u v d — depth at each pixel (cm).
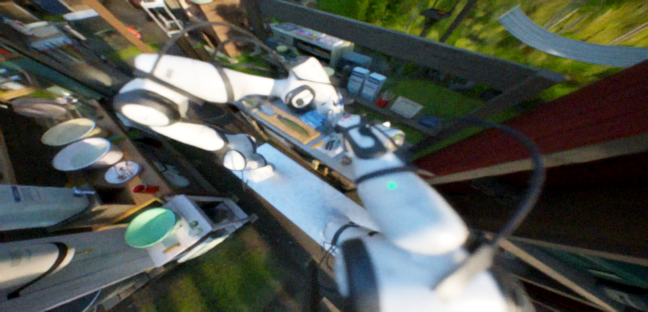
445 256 15.4
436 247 13.7
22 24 191.7
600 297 63.4
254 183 90.5
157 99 29.8
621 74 36.1
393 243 16.6
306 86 38.6
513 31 160.7
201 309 121.5
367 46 68.9
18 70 179.1
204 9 230.2
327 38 198.6
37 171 89.5
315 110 119.5
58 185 90.6
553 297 105.6
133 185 95.6
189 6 263.2
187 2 258.3
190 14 271.2
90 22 296.9
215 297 125.2
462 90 261.1
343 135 33.6
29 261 46.6
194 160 193.0
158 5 316.5
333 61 206.5
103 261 68.9
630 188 51.2
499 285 13.8
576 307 96.0
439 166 68.0
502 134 52.2
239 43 295.2
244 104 123.4
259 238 147.4
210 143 49.2
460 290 13.5
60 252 52.4
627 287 65.0
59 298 52.3
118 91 243.0
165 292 126.9
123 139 114.1
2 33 158.8
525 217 68.1
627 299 58.2
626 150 25.7
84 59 199.4
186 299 124.6
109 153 97.3
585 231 50.8
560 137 32.7
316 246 143.7
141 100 28.3
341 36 72.7
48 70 191.7
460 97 254.4
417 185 17.9
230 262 137.4
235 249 142.6
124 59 321.8
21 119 114.0
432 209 14.8
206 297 125.2
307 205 83.8
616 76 36.7
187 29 24.8
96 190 83.7
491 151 47.7
